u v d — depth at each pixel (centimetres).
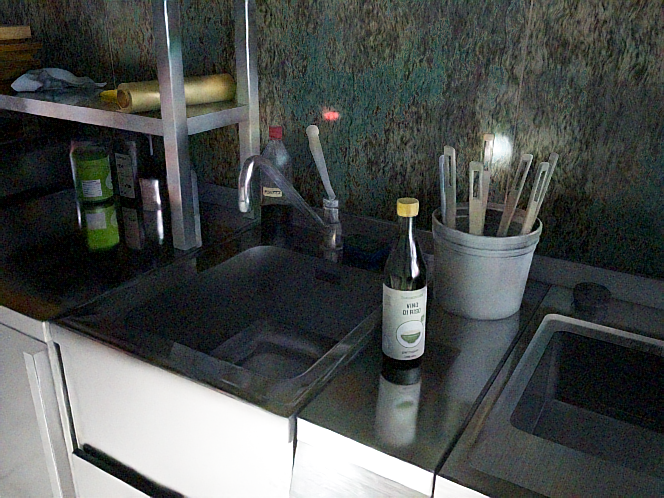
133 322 120.1
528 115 125.7
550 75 121.0
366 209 153.6
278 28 149.4
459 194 139.3
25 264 136.8
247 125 156.8
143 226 160.1
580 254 129.6
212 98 153.9
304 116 154.0
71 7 184.1
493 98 128.2
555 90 121.4
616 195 122.0
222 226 161.0
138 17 171.6
